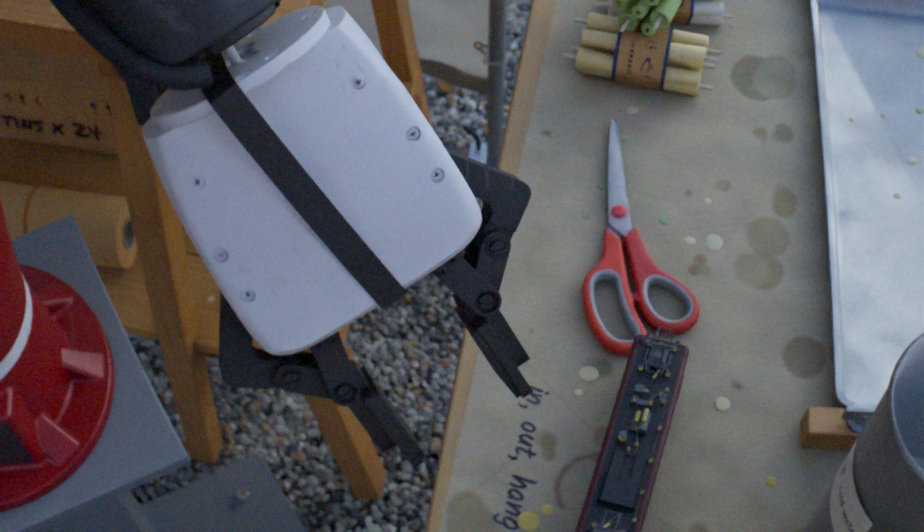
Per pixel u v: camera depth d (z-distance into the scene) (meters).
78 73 1.253
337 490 1.292
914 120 0.892
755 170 0.840
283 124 0.365
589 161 0.835
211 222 0.361
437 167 0.393
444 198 0.395
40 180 1.251
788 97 0.905
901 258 0.778
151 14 0.332
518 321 0.718
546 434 0.652
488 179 0.417
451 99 1.856
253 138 0.351
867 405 0.663
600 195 0.809
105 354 0.675
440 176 0.395
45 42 0.762
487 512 0.605
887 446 0.460
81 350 0.664
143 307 1.132
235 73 0.359
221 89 0.345
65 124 1.270
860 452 0.498
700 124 0.874
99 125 1.267
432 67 1.683
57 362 0.637
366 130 0.379
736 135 0.867
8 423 0.564
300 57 0.367
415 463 0.406
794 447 0.654
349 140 0.376
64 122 1.268
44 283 0.711
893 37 0.972
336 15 0.392
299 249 0.372
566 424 0.659
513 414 0.661
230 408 1.375
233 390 1.385
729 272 0.762
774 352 0.711
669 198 0.812
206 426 1.214
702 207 0.807
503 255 0.420
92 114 1.255
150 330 1.110
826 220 0.789
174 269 1.001
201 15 0.336
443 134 1.792
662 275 0.743
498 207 0.420
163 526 1.191
